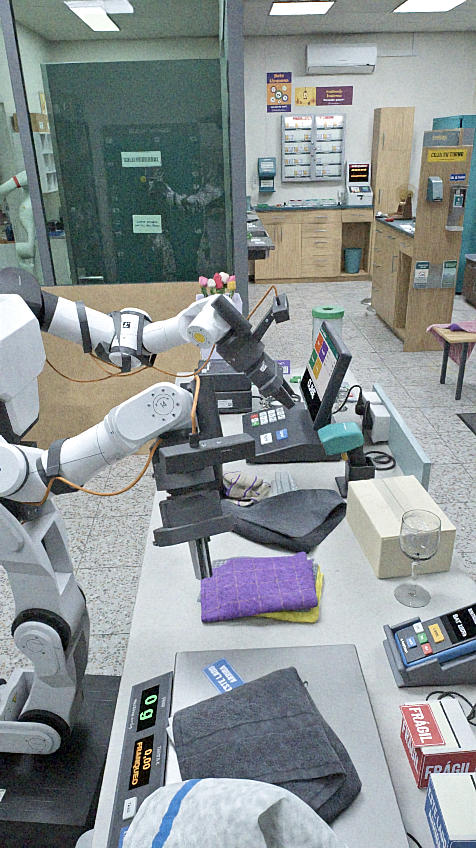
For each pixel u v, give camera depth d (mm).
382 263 5801
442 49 6977
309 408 1602
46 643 1377
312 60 6808
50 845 1505
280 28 6471
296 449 1559
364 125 7292
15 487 850
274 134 7300
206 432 872
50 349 3265
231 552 1242
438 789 707
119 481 3288
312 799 683
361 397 1735
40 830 1480
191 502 864
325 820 679
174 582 1161
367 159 7458
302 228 7477
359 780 715
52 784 1552
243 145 2863
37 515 1426
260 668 893
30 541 1284
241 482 1373
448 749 754
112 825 725
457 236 4767
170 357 3309
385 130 7006
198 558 871
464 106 7241
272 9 5510
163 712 839
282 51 6929
